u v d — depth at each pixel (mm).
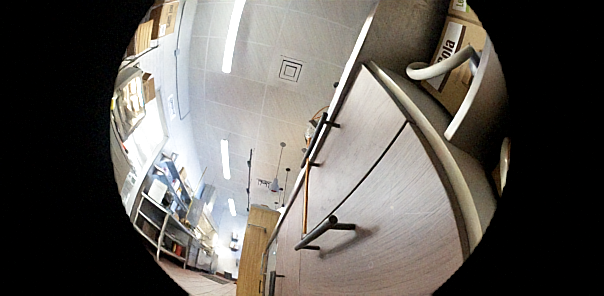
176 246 1510
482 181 93
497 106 82
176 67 1900
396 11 241
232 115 2940
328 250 222
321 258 232
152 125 2736
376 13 246
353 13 1861
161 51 1352
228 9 1768
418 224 94
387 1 230
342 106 366
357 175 222
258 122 3027
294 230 484
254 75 2479
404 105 185
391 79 227
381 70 262
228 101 2759
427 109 180
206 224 3983
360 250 149
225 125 3083
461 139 113
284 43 2179
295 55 2290
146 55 1041
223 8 1742
